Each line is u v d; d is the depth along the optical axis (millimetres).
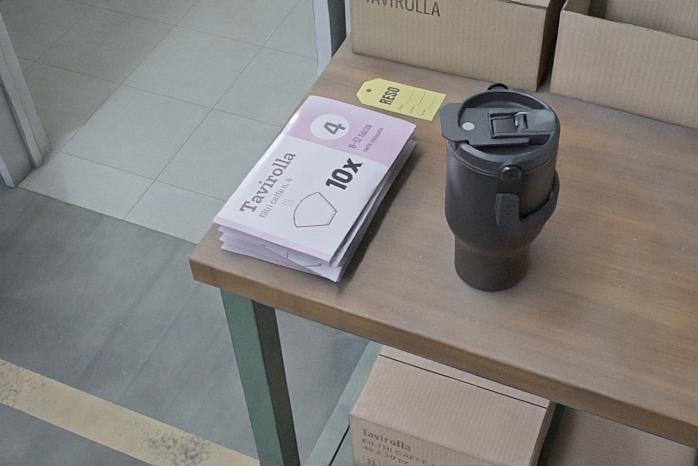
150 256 2252
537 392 968
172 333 2095
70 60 2783
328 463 1663
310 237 1026
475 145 874
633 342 963
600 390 927
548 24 1183
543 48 1196
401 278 1034
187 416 1950
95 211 2361
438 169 1146
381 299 1016
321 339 2066
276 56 2750
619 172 1129
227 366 2029
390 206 1108
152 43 2821
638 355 953
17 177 2424
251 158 2463
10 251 2283
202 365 2034
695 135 1166
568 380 937
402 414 1528
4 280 2222
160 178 2428
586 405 949
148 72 2727
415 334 986
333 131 1134
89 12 2945
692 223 1069
